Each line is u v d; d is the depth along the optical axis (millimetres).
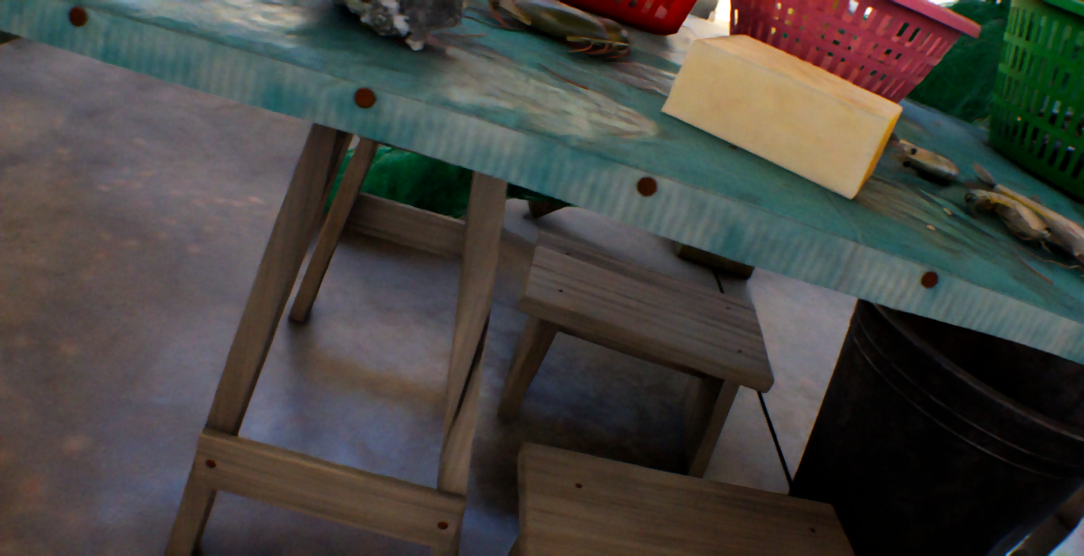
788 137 406
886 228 378
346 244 1226
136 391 810
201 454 566
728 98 415
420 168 1259
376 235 1008
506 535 808
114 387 804
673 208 345
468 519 811
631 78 488
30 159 1144
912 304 362
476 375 545
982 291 360
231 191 1257
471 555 770
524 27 527
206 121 1465
